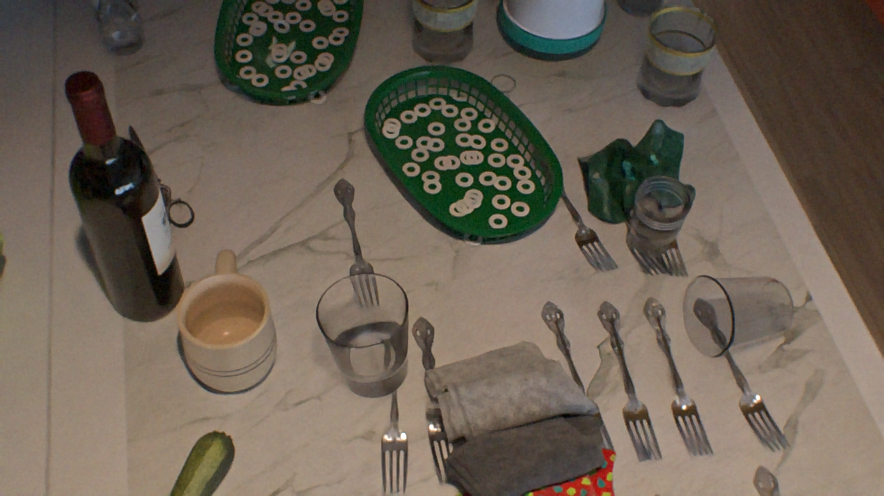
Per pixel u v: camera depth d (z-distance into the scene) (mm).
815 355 1060
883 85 2616
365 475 966
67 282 1086
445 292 1093
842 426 1012
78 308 1067
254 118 1235
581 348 1056
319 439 986
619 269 1118
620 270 1117
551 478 905
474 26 1346
